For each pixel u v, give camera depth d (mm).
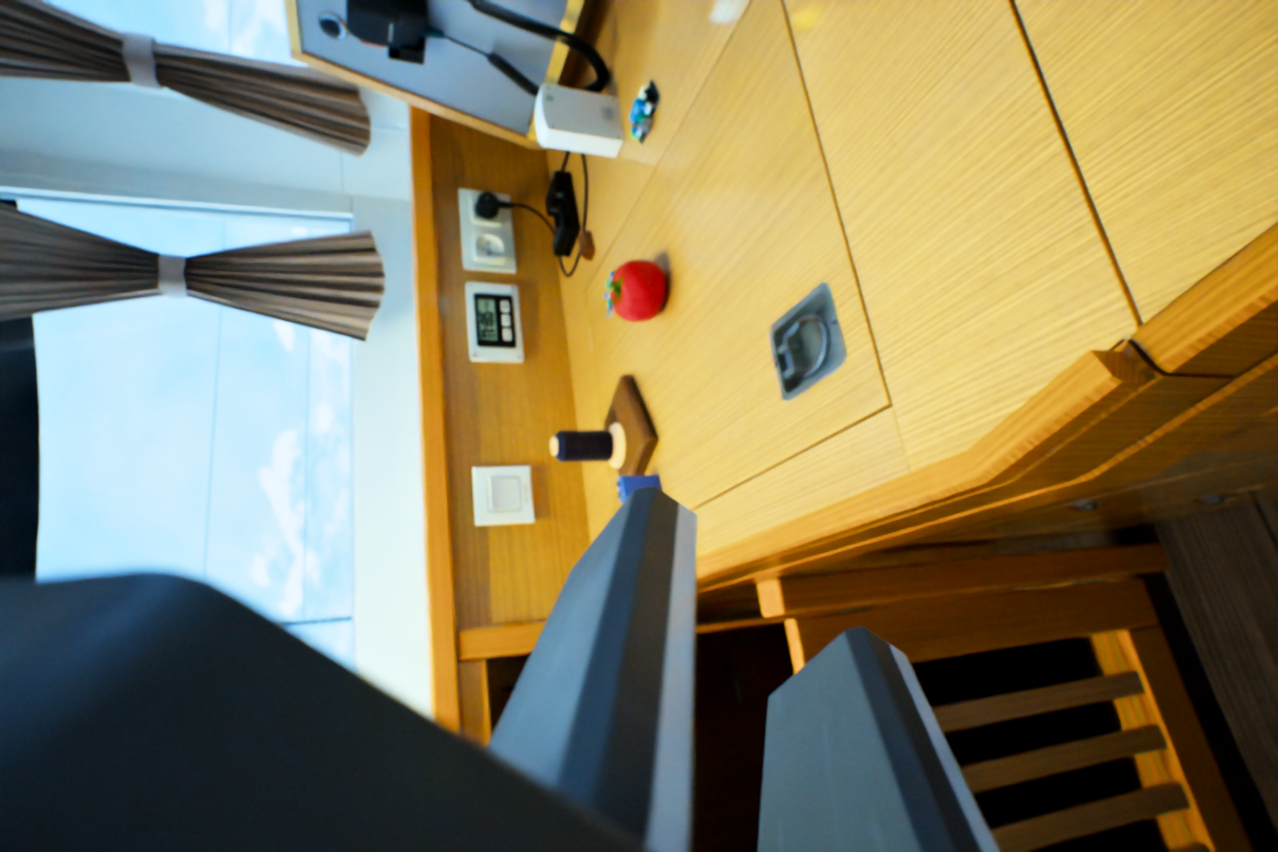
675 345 689
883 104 413
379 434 1151
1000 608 836
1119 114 287
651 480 723
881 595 771
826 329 470
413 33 842
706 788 1772
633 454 752
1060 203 310
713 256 613
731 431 587
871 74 422
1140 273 279
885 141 412
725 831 1752
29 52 927
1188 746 863
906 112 396
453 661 824
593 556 85
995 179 341
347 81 1014
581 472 982
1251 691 876
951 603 813
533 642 867
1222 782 861
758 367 546
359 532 1115
